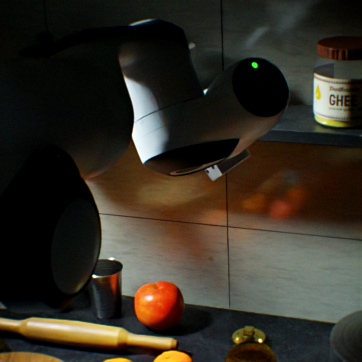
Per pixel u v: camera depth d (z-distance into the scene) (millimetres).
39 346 1398
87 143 685
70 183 582
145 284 1435
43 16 1380
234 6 1272
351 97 1157
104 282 1432
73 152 673
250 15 1269
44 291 560
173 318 1402
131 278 1528
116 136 725
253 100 912
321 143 1179
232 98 912
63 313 1492
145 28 920
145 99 929
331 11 1228
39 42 1401
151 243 1485
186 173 987
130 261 1514
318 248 1385
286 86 940
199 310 1482
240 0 1265
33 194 559
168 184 1428
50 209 557
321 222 1365
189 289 1497
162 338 1347
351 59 1142
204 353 1358
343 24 1230
